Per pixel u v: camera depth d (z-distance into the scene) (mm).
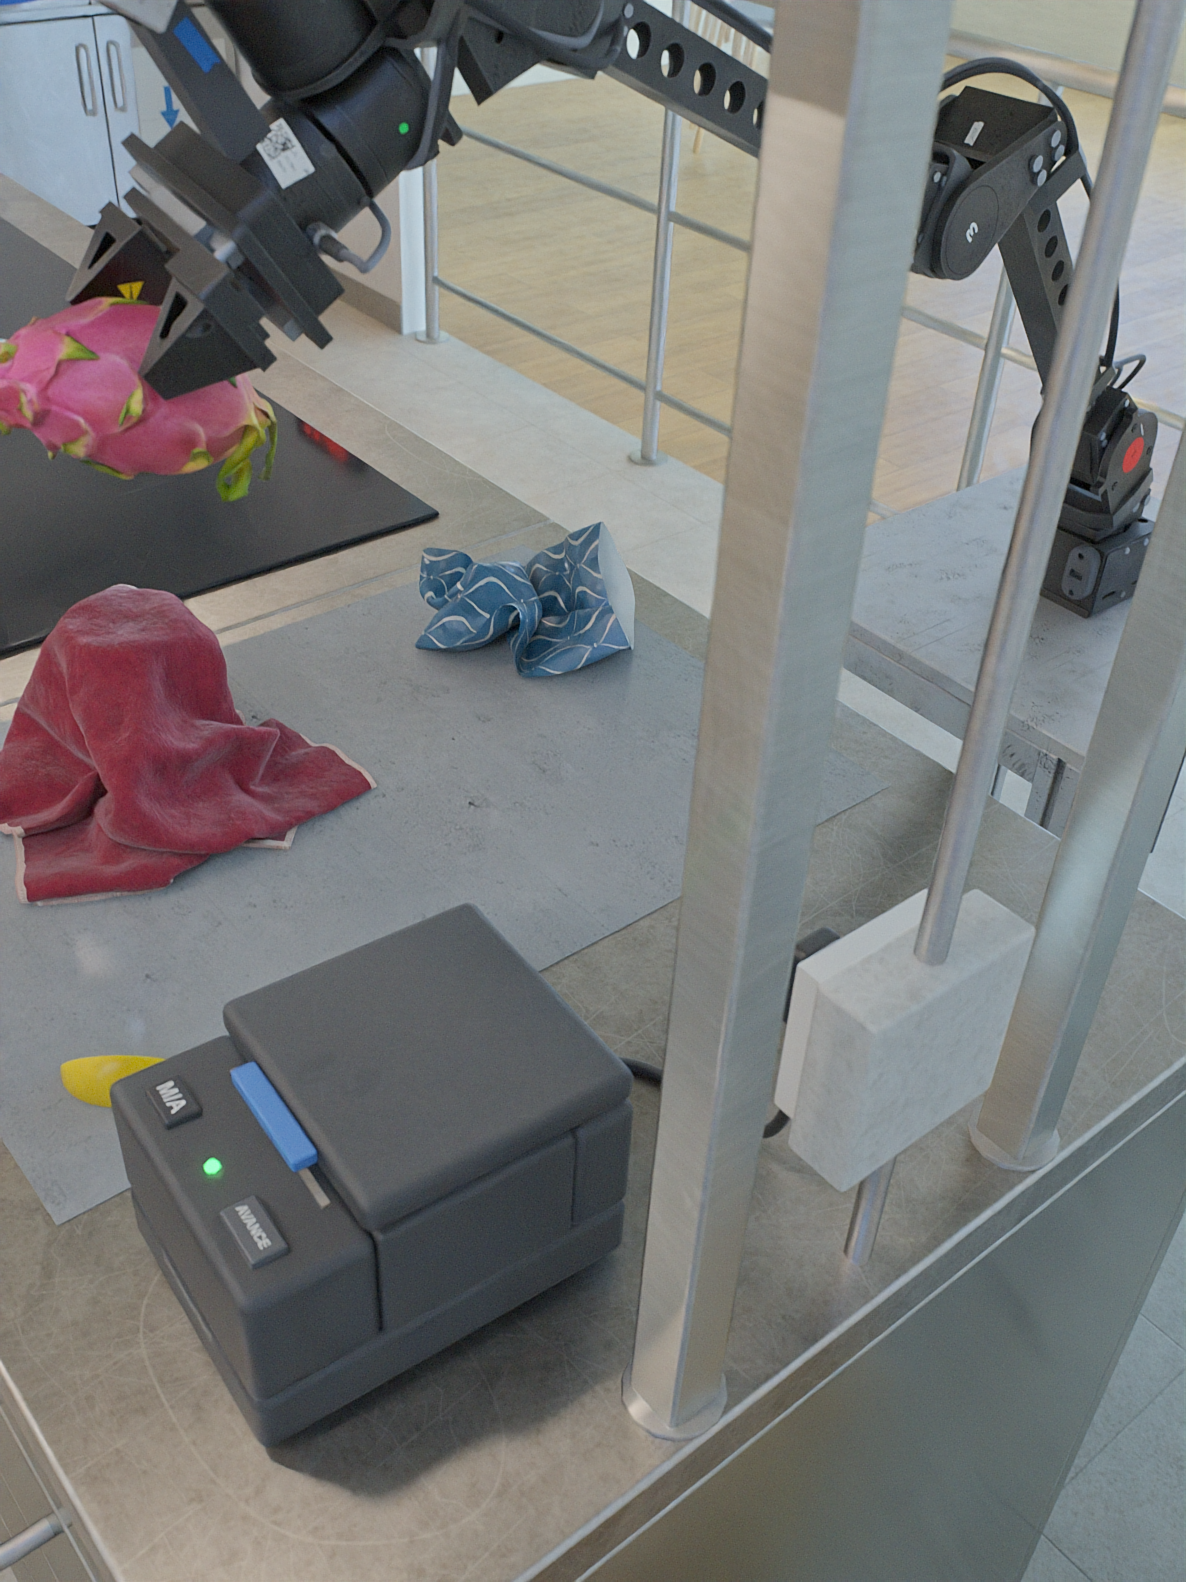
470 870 962
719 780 469
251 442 684
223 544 1269
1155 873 2413
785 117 356
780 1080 671
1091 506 1322
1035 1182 793
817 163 354
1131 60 420
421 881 951
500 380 3840
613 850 984
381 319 4096
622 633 1118
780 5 346
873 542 1450
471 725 1087
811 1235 756
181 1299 691
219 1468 648
